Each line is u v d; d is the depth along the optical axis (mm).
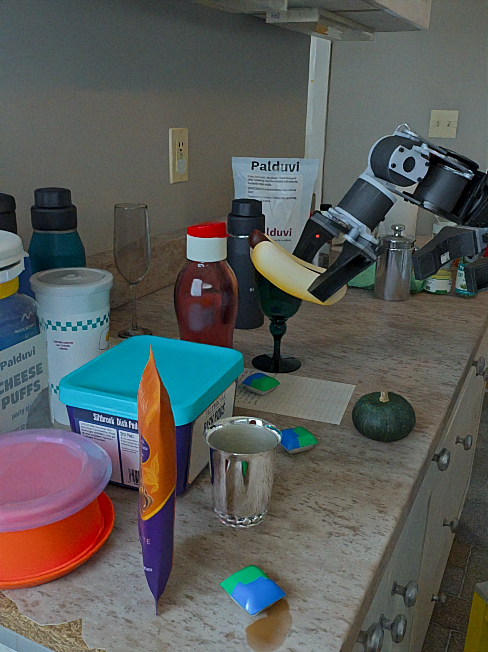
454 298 1337
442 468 932
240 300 1098
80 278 743
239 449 632
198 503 633
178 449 612
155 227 1364
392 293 1294
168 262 1344
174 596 514
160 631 480
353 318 1194
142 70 1233
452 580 1854
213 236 734
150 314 1183
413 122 2836
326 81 2936
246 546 574
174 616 494
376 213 791
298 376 933
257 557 561
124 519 606
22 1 948
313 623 491
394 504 641
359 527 605
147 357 710
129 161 1244
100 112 1145
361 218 789
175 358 709
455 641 1643
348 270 786
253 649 467
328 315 1207
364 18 1582
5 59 938
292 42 1831
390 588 841
